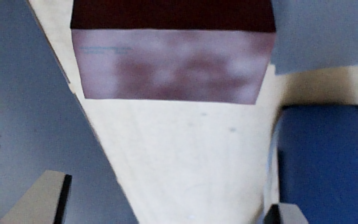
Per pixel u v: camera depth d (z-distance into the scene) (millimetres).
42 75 374
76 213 457
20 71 332
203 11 164
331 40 211
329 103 274
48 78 387
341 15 195
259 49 163
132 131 350
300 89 266
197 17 163
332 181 242
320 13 196
